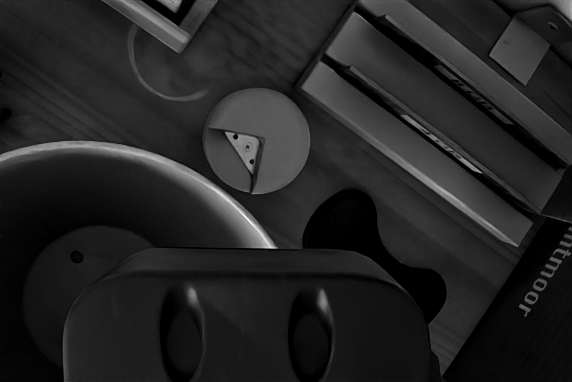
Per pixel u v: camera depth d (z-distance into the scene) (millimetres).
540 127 412
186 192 334
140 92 389
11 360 371
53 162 314
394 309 92
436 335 437
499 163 409
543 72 432
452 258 434
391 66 391
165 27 330
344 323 92
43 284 386
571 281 375
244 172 391
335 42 384
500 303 422
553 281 389
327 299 92
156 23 329
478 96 389
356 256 110
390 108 392
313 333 94
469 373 407
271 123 380
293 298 92
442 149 404
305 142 385
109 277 91
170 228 377
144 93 390
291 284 92
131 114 390
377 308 92
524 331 385
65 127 384
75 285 390
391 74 391
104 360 91
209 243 365
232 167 390
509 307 412
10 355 372
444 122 400
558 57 433
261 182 382
